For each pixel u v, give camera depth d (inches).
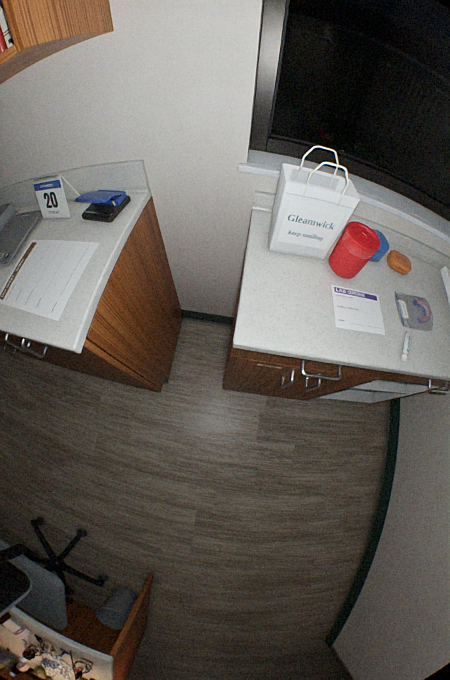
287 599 30.01
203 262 35.07
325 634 22.32
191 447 45.39
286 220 16.64
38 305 17.28
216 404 48.72
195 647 22.73
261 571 34.07
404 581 17.71
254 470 43.58
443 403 29.94
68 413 47.01
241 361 24.64
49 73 7.97
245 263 20.12
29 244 20.25
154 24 5.83
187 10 4.83
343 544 35.36
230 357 23.93
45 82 8.73
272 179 19.63
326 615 26.01
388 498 36.05
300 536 37.28
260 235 21.35
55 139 15.43
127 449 44.80
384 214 19.09
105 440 45.27
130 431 46.26
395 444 41.15
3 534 31.72
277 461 44.19
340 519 38.14
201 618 28.02
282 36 7.59
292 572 33.45
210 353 52.73
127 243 21.34
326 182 14.90
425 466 29.43
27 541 32.58
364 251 15.41
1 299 17.66
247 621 27.40
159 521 39.03
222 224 27.03
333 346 17.34
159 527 38.47
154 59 8.96
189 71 10.16
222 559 35.63
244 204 23.47
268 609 28.95
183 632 25.47
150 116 14.33
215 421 47.42
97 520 38.02
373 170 17.41
